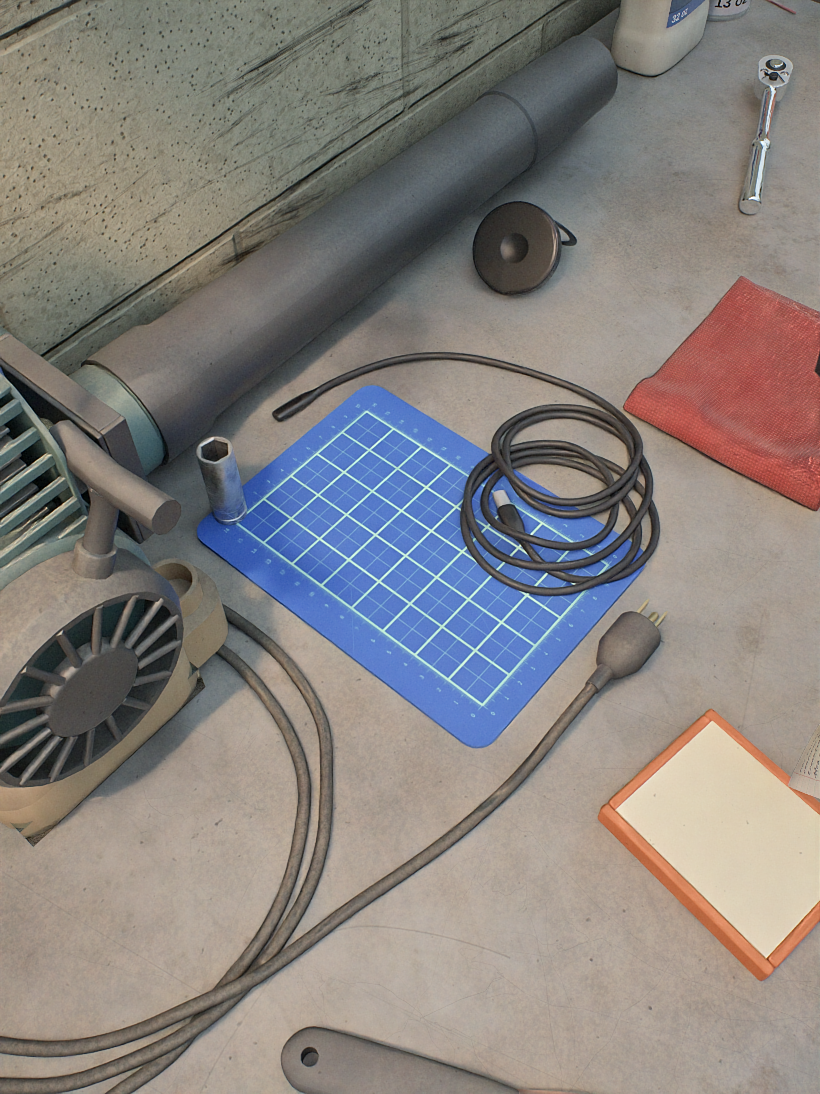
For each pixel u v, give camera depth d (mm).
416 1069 464
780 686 591
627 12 930
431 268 808
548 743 557
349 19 763
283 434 709
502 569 637
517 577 634
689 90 947
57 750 503
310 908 522
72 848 542
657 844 523
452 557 643
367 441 700
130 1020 493
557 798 554
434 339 761
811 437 691
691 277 797
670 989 497
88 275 701
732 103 934
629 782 542
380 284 754
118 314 742
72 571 438
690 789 540
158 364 632
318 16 737
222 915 521
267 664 604
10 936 516
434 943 511
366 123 843
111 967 507
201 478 688
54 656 481
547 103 812
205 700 591
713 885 511
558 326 767
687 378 720
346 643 608
